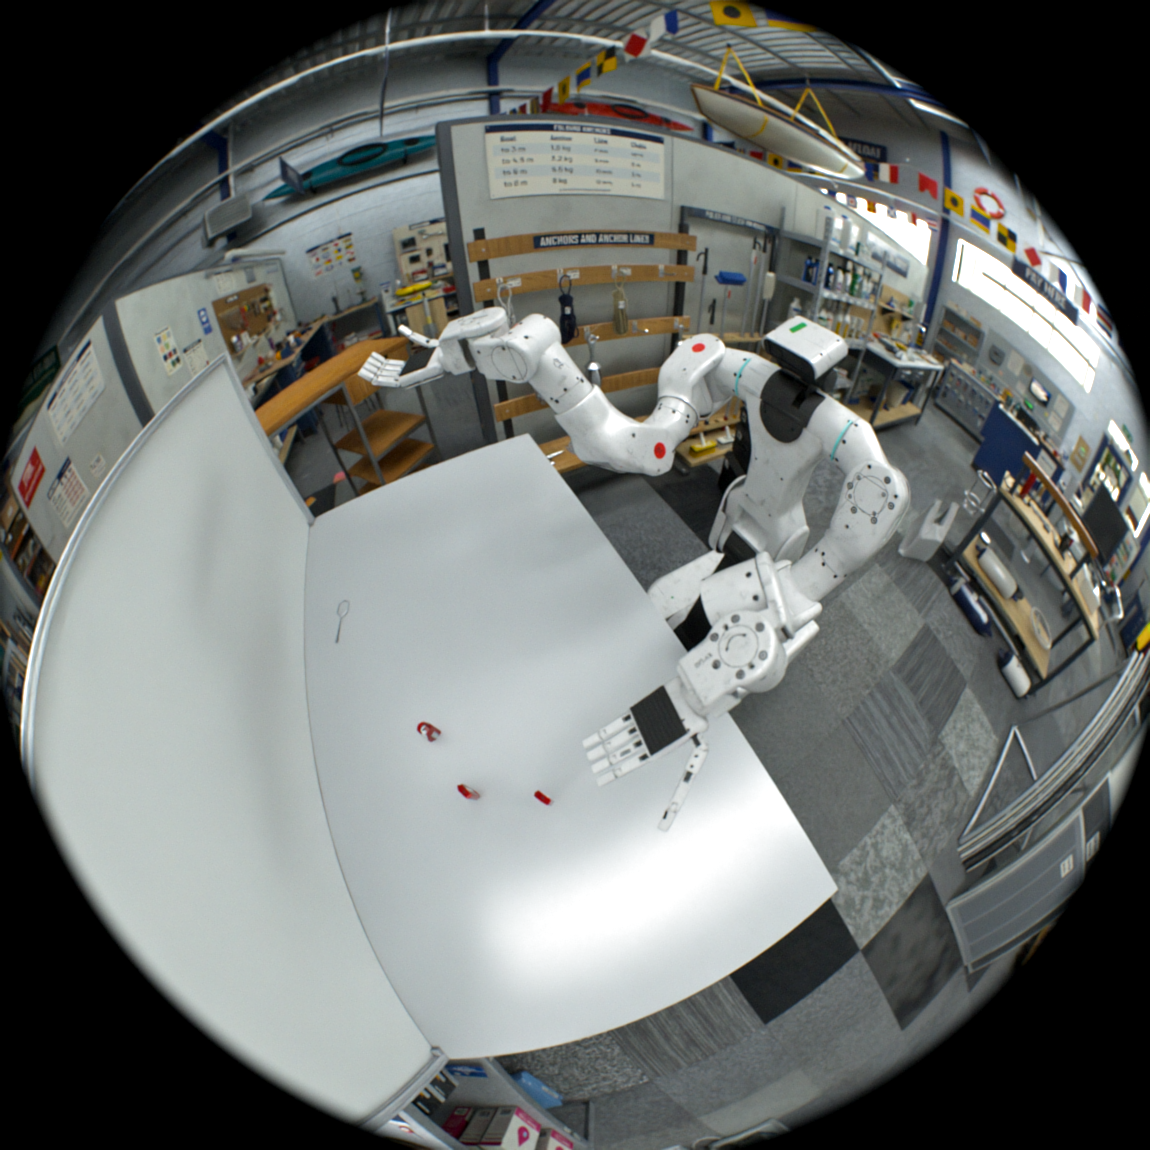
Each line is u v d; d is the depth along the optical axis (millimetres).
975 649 1362
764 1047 393
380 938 392
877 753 1169
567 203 1111
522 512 1036
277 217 2492
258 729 471
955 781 958
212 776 296
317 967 222
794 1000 544
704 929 420
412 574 917
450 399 3131
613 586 873
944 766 1029
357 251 3992
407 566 934
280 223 2653
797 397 547
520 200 1034
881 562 1810
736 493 820
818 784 1146
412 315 2924
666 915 447
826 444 512
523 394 1827
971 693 1210
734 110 1396
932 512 1529
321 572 936
